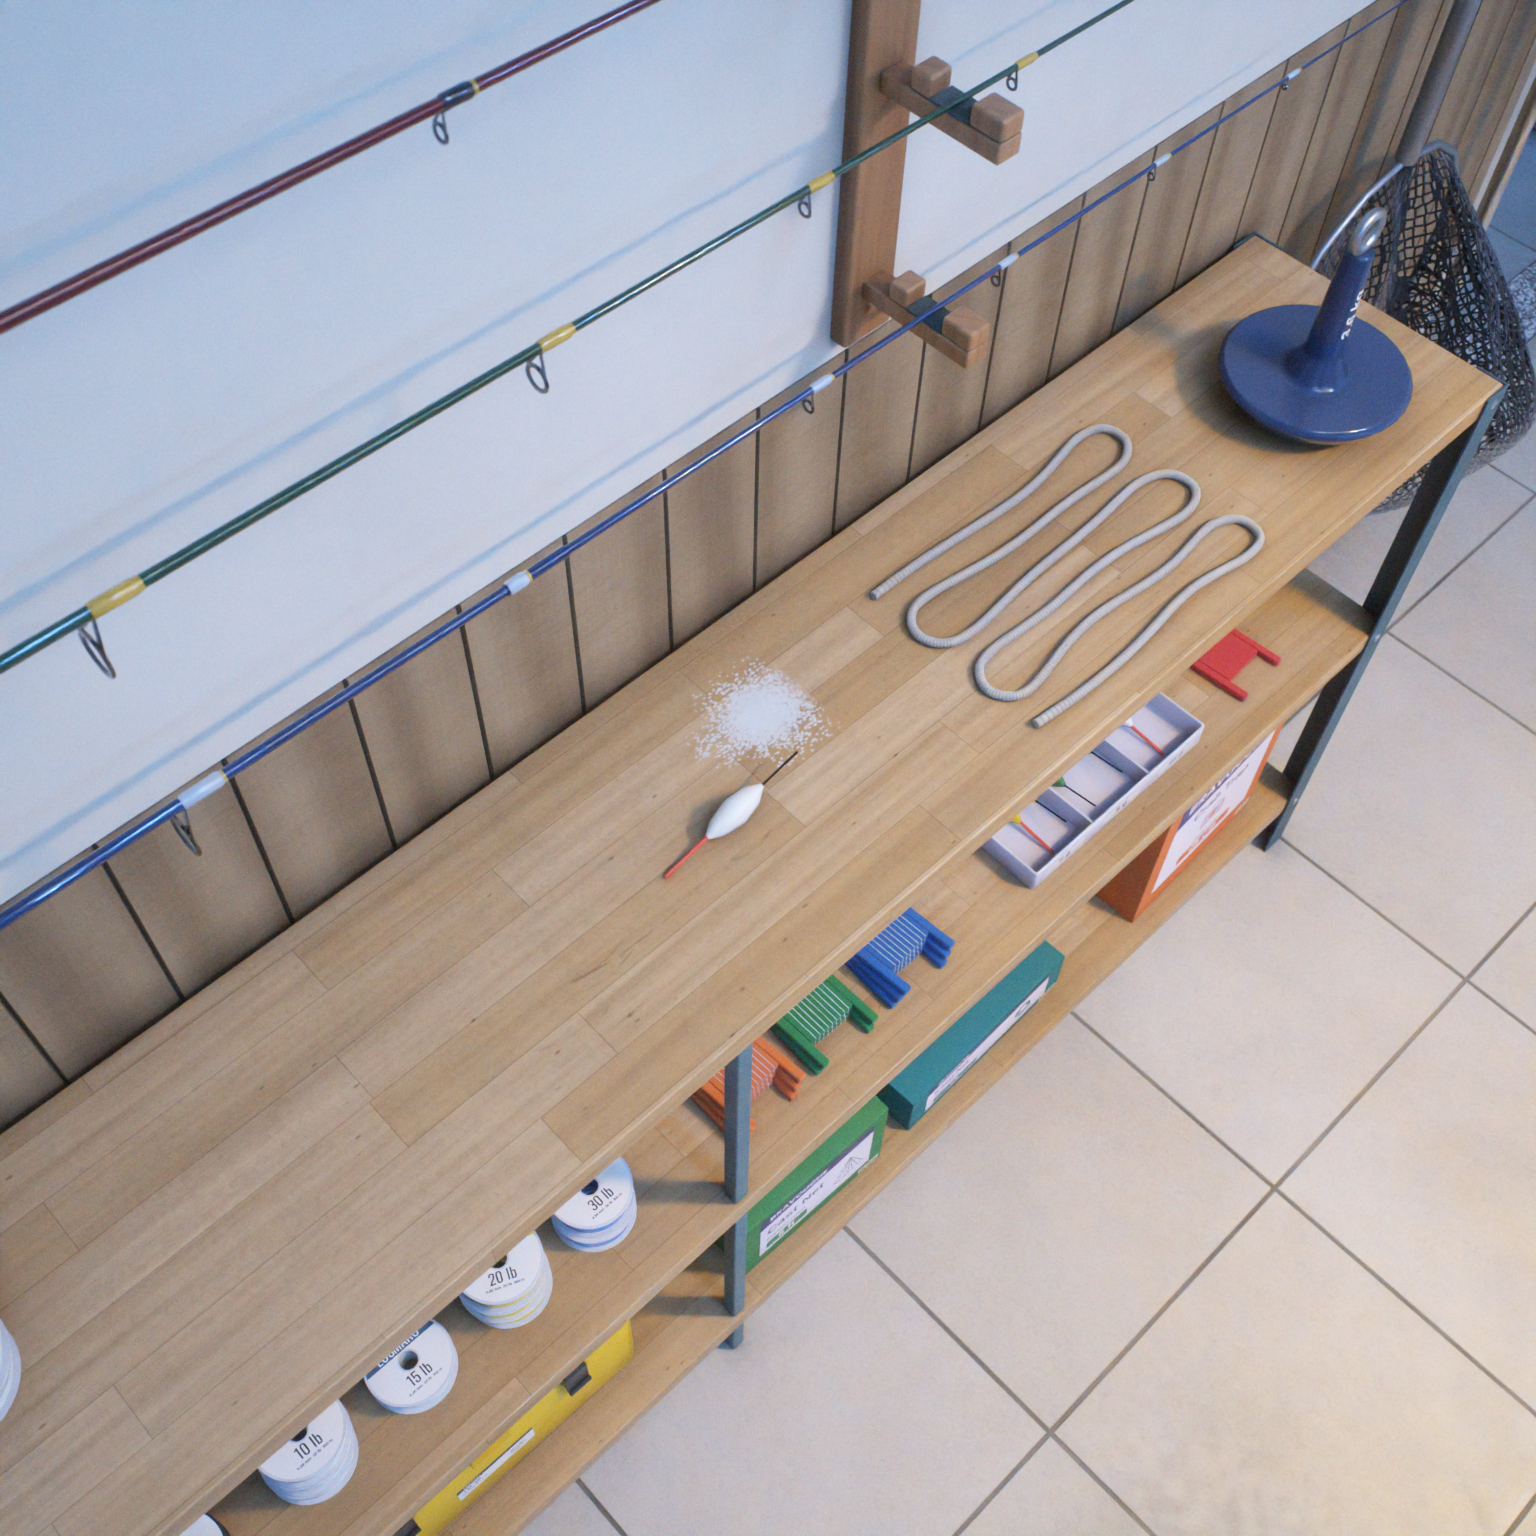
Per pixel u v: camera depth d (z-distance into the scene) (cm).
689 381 120.9
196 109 79.5
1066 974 202.2
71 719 98.4
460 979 124.2
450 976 124.3
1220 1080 208.1
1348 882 224.2
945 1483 181.6
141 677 100.4
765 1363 188.2
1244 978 216.0
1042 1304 192.5
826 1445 183.5
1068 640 142.0
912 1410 185.7
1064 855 170.3
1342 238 179.1
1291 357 156.2
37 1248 112.5
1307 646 188.3
